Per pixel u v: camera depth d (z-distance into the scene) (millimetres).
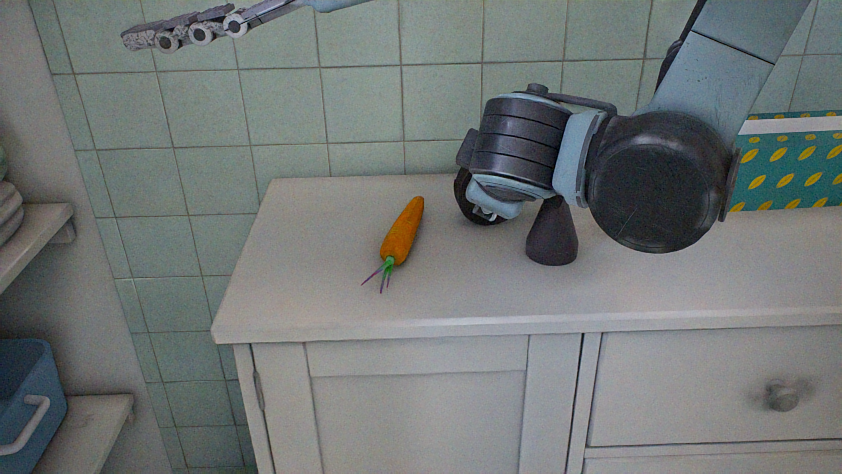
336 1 394
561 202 707
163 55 889
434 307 681
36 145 955
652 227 424
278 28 876
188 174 977
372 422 756
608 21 883
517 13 874
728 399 744
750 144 814
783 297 685
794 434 775
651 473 802
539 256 743
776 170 819
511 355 704
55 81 903
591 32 889
